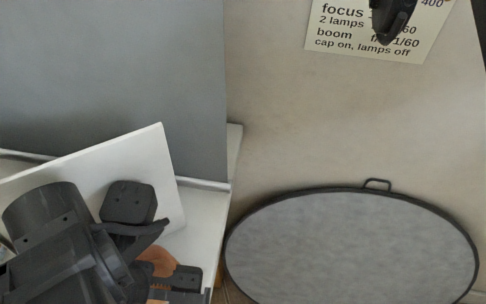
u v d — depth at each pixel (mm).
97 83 438
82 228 260
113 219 396
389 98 593
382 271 956
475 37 486
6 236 421
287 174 811
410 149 682
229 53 573
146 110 463
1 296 222
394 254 907
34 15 372
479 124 606
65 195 338
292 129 690
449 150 667
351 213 838
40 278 227
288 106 644
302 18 505
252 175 837
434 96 575
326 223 871
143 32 367
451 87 556
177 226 582
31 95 476
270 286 1072
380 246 896
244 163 804
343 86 588
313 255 954
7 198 377
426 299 1007
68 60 415
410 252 894
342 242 906
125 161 413
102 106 471
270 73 591
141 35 371
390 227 849
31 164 647
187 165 549
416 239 863
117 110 472
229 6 508
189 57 384
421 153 686
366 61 544
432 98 579
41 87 460
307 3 486
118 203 408
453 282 944
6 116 523
